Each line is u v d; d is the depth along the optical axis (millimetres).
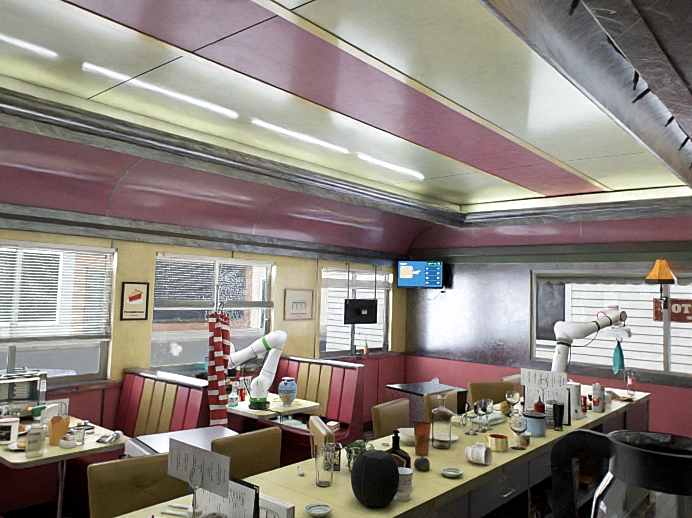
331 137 4257
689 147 3459
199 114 3781
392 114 3685
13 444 3359
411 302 7761
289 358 5825
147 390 4379
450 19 2384
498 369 6879
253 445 2884
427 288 7369
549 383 3520
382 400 7346
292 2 2297
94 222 4448
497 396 4893
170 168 4490
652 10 572
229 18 2454
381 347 7464
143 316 4782
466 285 7239
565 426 3518
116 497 2340
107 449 3448
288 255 6054
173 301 5025
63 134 3334
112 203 4552
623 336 4199
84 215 4389
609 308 4223
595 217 5993
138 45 2757
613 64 2267
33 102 3098
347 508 2063
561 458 718
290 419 5533
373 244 7208
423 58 2793
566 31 1950
